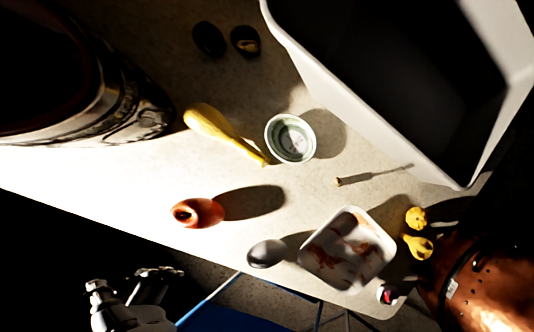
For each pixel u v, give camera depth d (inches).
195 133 10.05
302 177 12.39
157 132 9.13
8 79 7.34
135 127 7.86
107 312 6.76
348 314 44.00
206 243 11.55
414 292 51.68
